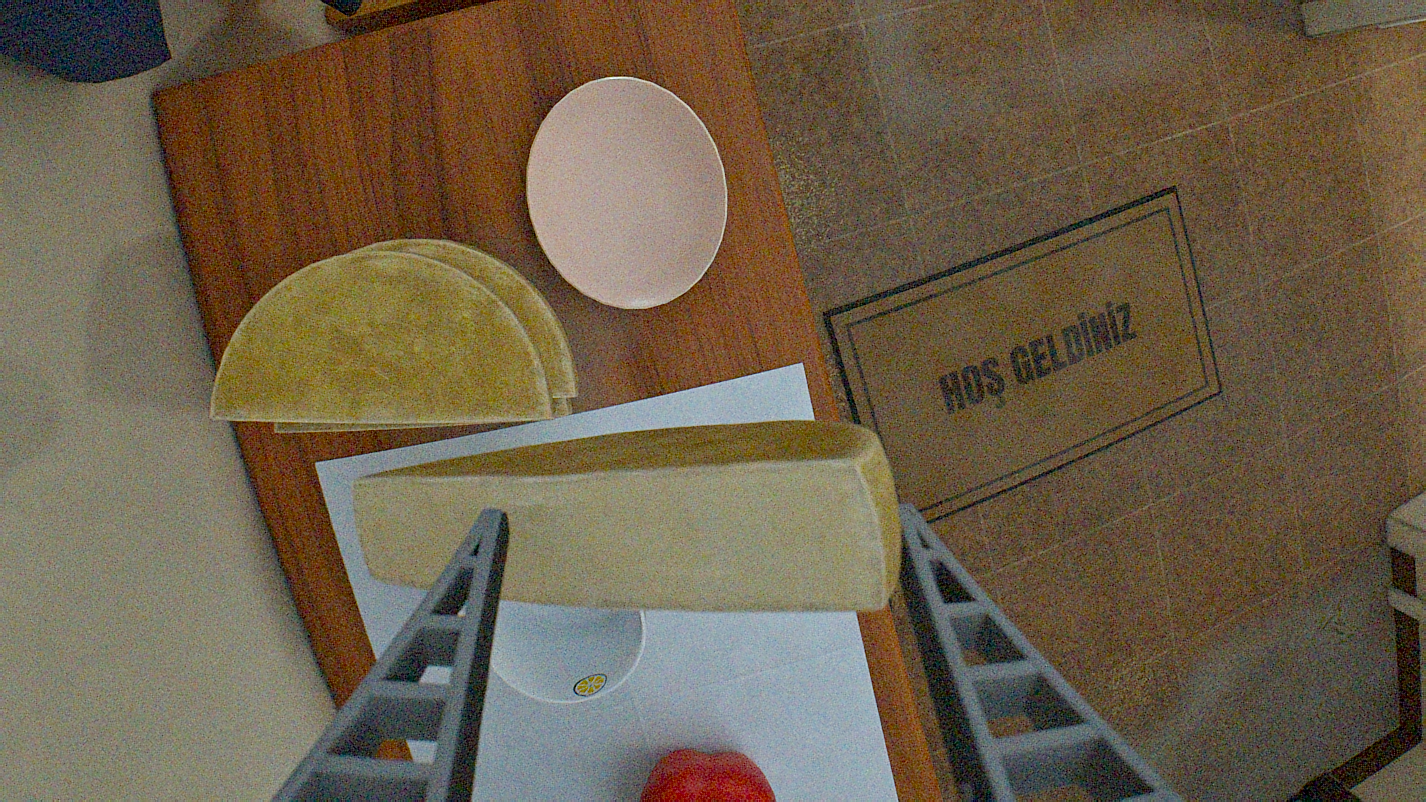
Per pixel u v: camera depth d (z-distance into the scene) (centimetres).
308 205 44.6
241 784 31.3
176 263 42.3
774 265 49.8
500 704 44.8
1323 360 167.6
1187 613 158.4
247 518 41.7
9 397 26.1
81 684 24.3
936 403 149.1
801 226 146.7
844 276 147.7
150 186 41.4
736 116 49.8
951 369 149.9
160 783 26.1
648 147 48.2
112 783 23.5
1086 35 159.5
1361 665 167.7
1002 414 151.4
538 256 47.1
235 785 30.8
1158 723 156.0
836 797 48.5
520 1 47.7
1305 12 169.0
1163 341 158.9
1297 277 167.0
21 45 27.0
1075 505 154.3
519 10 47.6
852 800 48.7
